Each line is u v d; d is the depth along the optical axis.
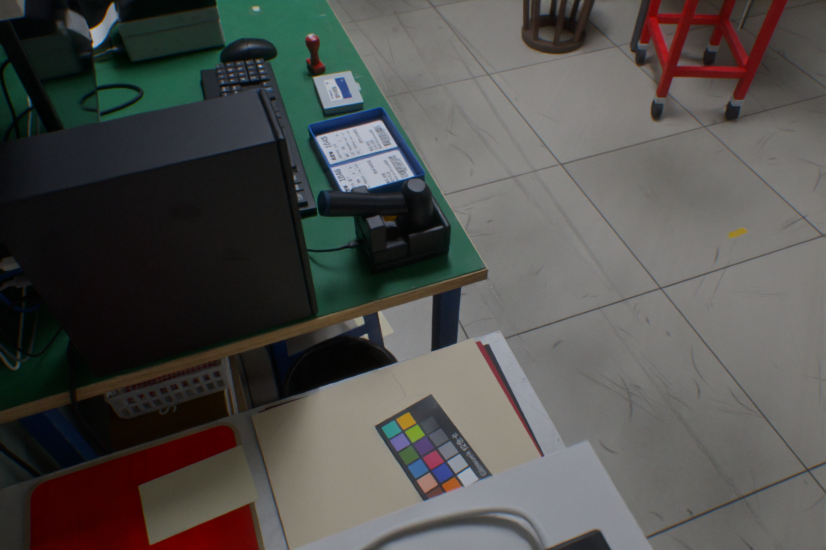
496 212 2.147
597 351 1.790
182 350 0.846
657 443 1.613
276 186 0.708
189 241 0.720
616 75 2.661
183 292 0.772
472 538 0.384
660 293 1.920
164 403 1.152
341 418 0.877
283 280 0.818
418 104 2.538
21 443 0.935
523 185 2.231
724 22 2.528
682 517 1.494
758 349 1.792
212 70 1.260
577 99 2.554
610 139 2.392
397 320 1.863
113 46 1.352
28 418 0.871
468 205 2.169
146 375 0.851
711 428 1.638
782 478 1.553
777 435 1.625
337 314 0.902
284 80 1.268
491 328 1.843
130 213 0.666
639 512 1.502
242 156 0.664
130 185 0.642
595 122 2.458
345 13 3.004
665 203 2.170
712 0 3.061
